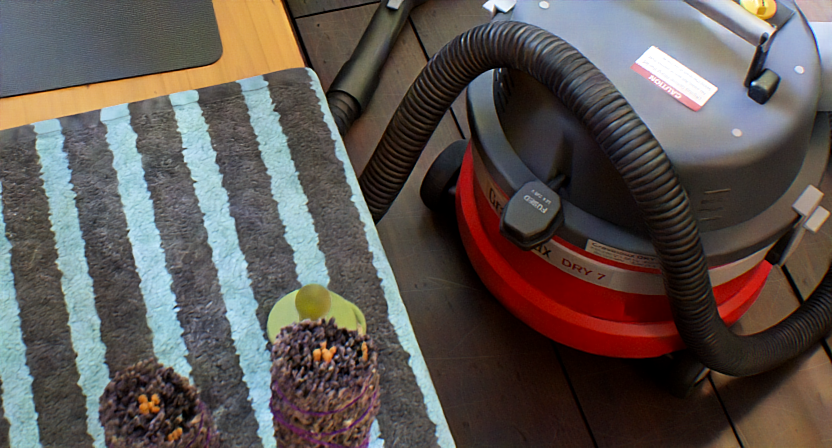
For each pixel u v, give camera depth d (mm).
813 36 1078
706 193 1009
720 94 1033
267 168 699
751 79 1022
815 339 1190
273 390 500
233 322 636
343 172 695
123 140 717
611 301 1124
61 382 617
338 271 652
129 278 656
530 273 1168
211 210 682
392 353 618
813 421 1164
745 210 1038
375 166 1177
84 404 609
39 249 671
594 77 998
